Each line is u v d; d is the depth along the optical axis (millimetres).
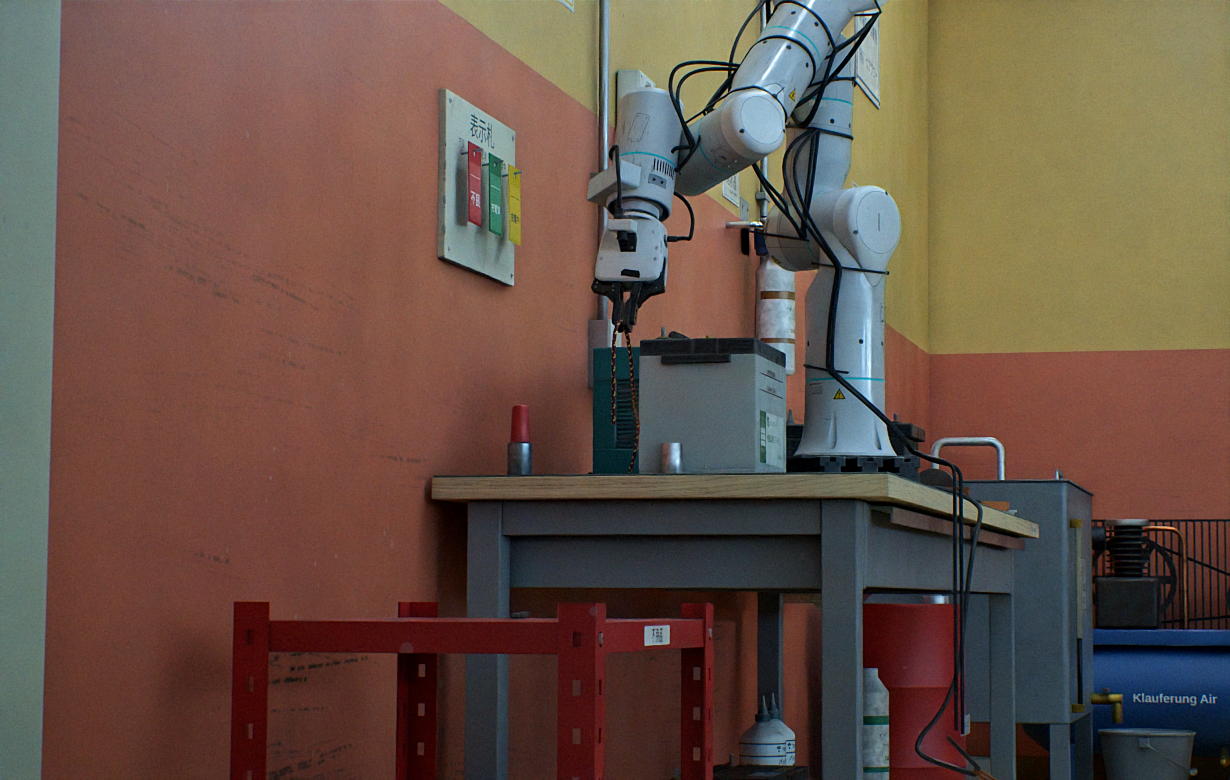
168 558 2746
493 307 3901
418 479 3547
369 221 3372
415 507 3533
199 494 2827
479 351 3829
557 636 2615
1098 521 8452
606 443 4058
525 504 3576
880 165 7810
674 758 5019
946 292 8851
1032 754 8643
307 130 3161
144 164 2704
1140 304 8688
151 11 2728
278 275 3061
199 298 2835
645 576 3580
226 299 2908
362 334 3339
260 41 3019
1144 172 8723
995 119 8863
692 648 3145
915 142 8587
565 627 2611
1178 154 8701
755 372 3574
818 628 6615
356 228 3324
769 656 5565
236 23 2950
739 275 5707
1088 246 8747
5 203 2296
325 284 3212
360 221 3339
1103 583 8186
